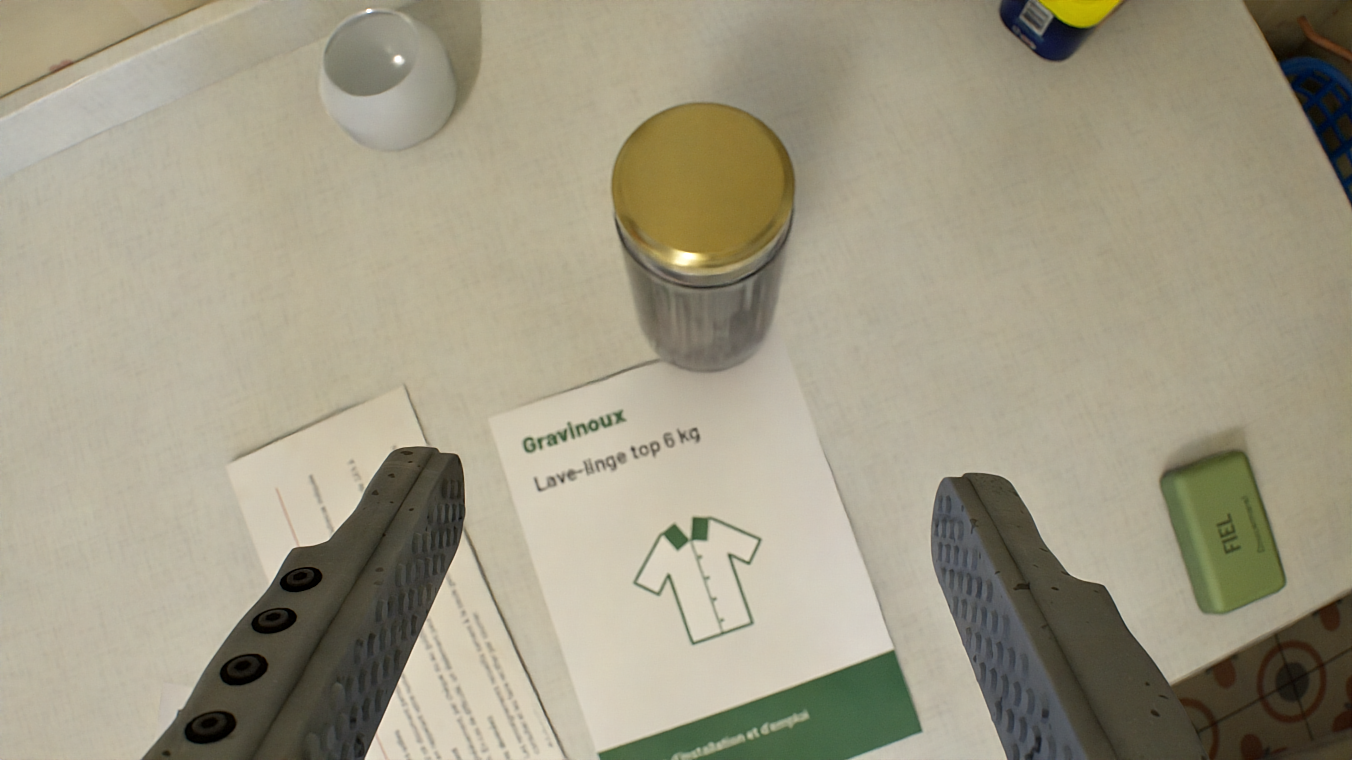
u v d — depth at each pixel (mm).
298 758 89
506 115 505
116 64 458
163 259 491
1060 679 104
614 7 517
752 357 480
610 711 450
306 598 110
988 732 452
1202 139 507
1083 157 504
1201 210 499
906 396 480
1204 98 511
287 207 496
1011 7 499
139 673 453
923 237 495
